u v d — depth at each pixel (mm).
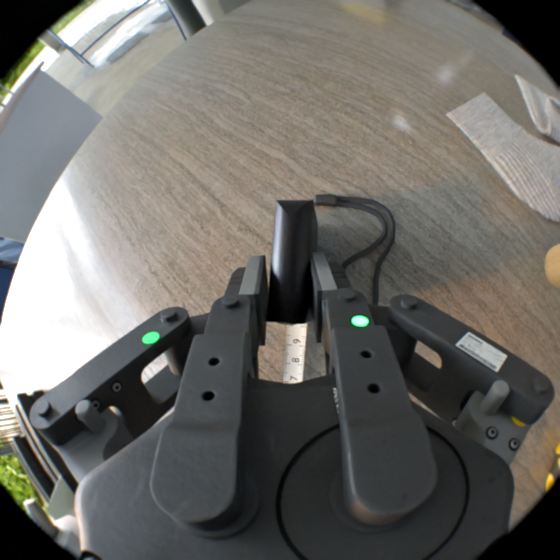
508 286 117
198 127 174
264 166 158
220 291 154
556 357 99
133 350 62
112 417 50
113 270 175
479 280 123
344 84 154
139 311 165
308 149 153
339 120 151
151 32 1591
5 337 223
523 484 86
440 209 132
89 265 183
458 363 54
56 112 487
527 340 109
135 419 60
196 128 174
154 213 172
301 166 152
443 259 129
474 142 126
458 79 134
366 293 137
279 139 158
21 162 418
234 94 172
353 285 139
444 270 128
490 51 126
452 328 61
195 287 158
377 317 77
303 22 172
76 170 207
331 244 144
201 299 156
